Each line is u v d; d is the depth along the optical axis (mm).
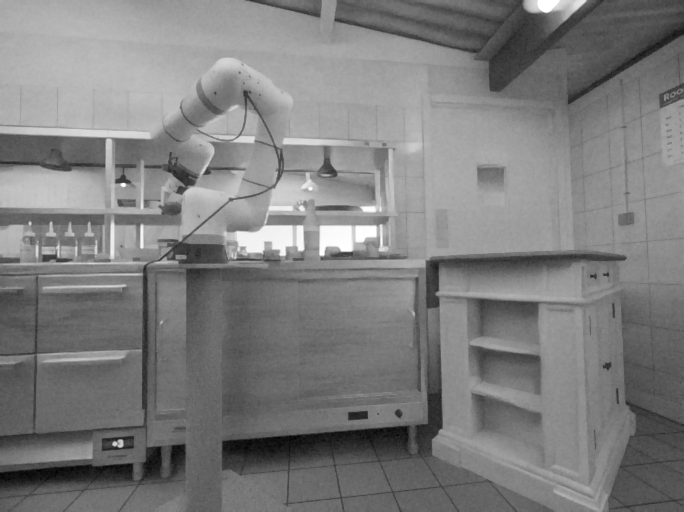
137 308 1293
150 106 2013
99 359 1236
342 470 1359
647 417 1792
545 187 2398
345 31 2205
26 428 1224
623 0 1983
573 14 1633
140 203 2016
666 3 2140
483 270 1358
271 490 1241
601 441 1297
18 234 5183
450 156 2305
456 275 1434
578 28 2202
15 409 1221
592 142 2223
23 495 1233
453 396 1436
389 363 1467
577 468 1098
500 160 2357
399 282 1488
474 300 1439
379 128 2210
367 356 1454
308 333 1423
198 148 1279
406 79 2253
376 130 2206
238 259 1483
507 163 2363
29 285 1244
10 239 5165
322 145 1848
